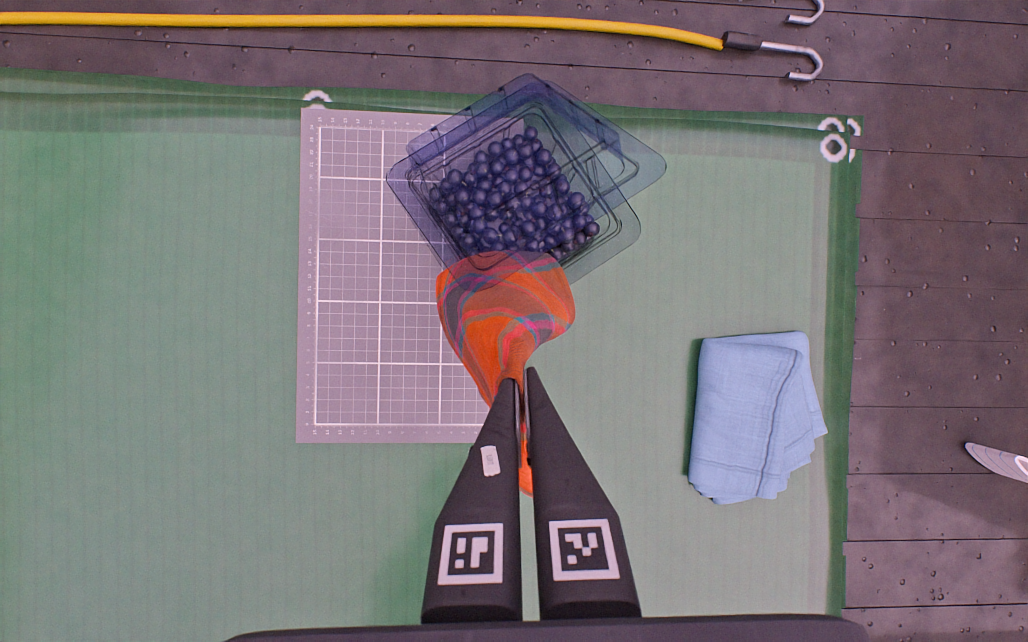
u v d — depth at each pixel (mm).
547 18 374
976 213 408
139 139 359
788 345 385
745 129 393
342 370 369
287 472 369
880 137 402
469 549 103
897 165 404
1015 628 416
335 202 367
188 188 362
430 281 373
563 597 94
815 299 398
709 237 391
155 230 361
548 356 383
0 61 353
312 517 370
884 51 403
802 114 397
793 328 397
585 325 385
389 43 372
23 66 355
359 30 372
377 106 371
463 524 109
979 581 413
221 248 364
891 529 407
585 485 117
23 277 354
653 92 389
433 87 376
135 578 361
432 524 377
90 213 357
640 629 81
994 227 411
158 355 361
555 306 263
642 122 386
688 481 392
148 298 361
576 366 384
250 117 365
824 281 399
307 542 370
